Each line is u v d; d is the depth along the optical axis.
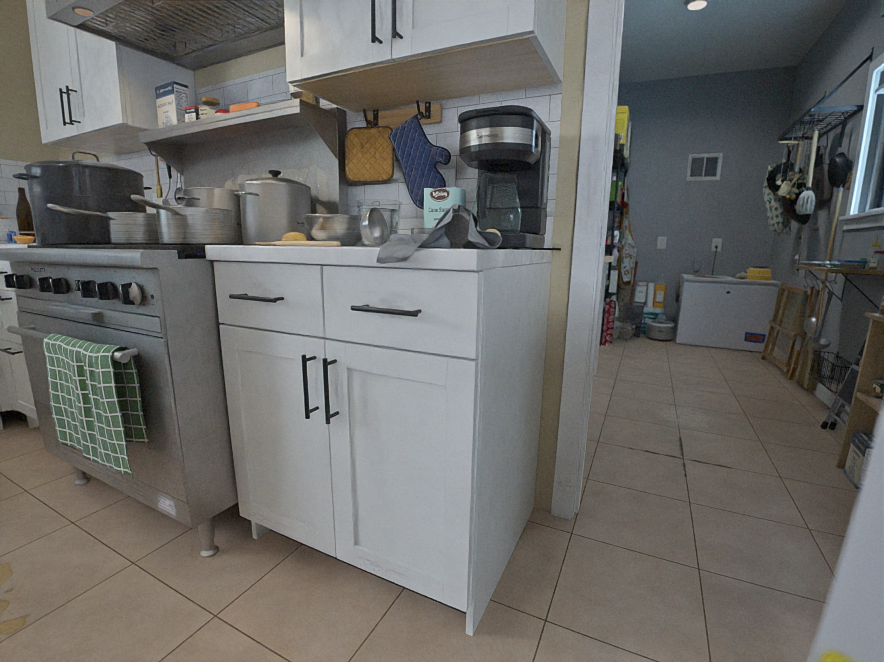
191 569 1.169
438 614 1.048
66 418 1.200
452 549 0.915
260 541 1.295
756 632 0.990
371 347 0.909
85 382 1.098
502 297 0.904
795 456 1.883
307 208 1.429
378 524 1.010
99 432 1.097
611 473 1.737
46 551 1.204
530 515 1.455
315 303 0.956
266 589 1.110
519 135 1.003
